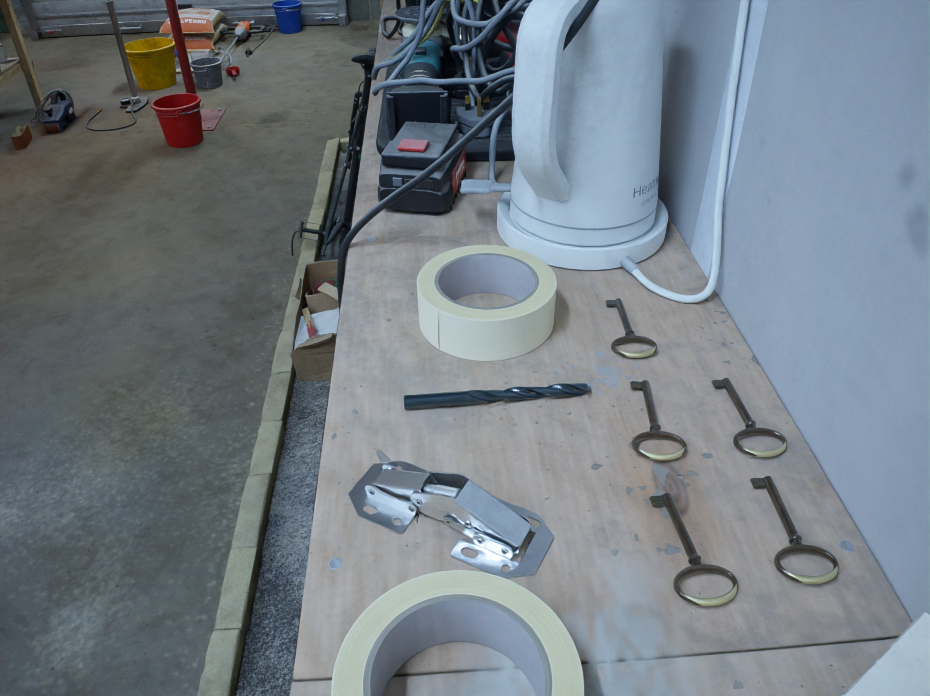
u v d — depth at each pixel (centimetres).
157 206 319.3
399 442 47.9
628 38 55.2
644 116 59.3
